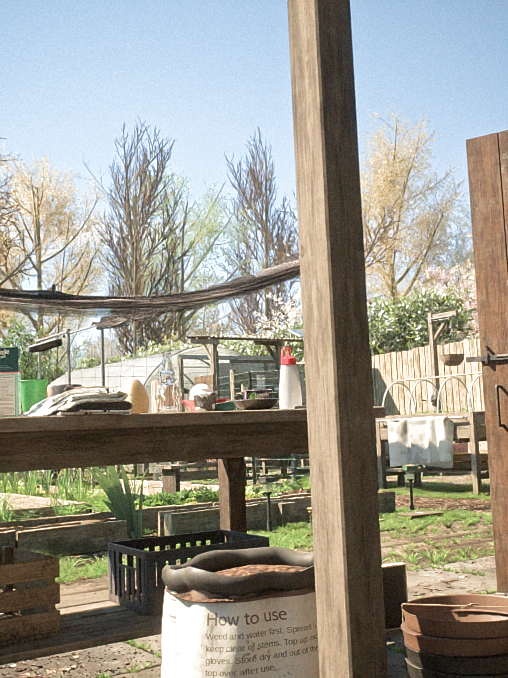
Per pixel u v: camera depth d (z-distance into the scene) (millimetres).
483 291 3559
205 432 2222
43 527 5348
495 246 3541
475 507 6979
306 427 2413
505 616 1581
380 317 14374
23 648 1991
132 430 2104
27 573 2070
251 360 15146
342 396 1406
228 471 2928
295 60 1514
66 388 2468
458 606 1524
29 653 1963
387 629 2994
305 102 1487
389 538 5381
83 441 2028
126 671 2623
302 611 1525
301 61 1499
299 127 1499
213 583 1493
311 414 1451
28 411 2101
